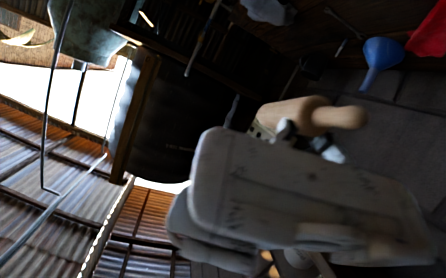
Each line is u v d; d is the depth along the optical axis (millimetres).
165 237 2169
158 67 964
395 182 123
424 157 303
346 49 475
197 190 94
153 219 2383
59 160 1713
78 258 1000
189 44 1976
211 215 87
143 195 2745
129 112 1028
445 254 217
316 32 481
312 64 602
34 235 936
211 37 1987
